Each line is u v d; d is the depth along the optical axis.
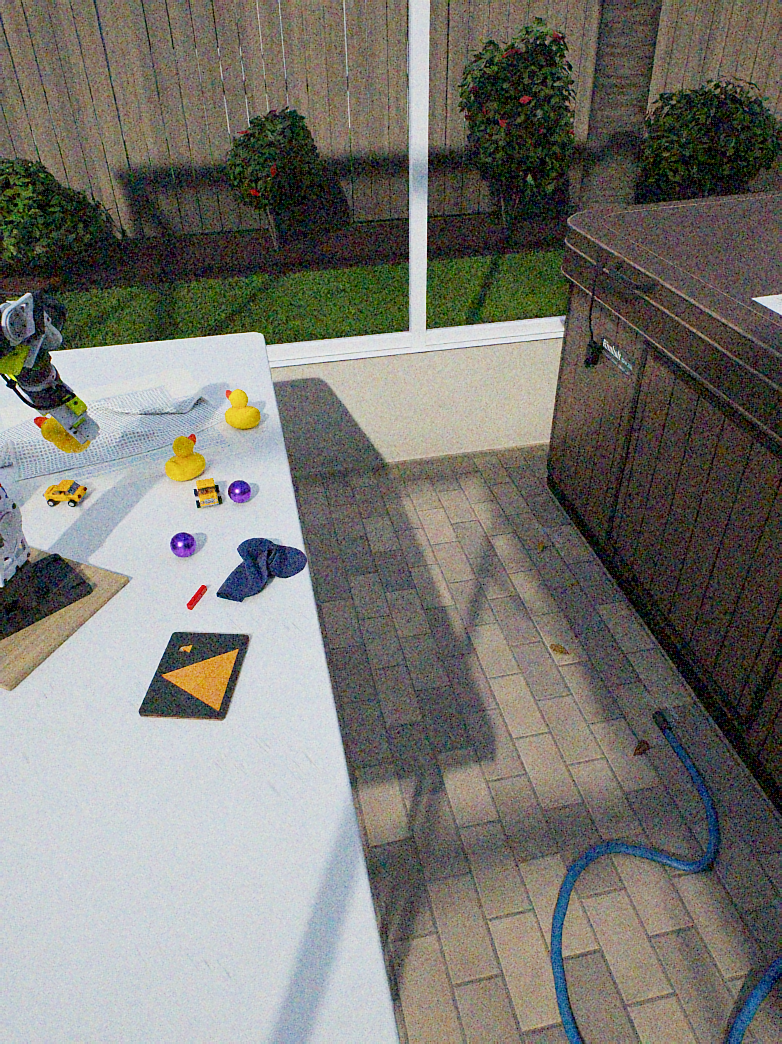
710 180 5.404
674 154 5.274
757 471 1.529
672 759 1.745
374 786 1.701
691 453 1.755
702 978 1.360
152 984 0.697
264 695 0.980
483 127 4.869
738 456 1.583
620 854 1.557
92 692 0.990
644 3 3.651
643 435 1.963
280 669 1.017
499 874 1.527
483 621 2.136
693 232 2.018
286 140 4.638
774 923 1.437
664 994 1.340
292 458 2.766
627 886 1.502
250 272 4.795
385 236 5.430
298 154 4.708
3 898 0.766
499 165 4.891
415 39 2.084
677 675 1.956
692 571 1.821
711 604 1.760
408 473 2.795
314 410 2.669
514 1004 1.332
